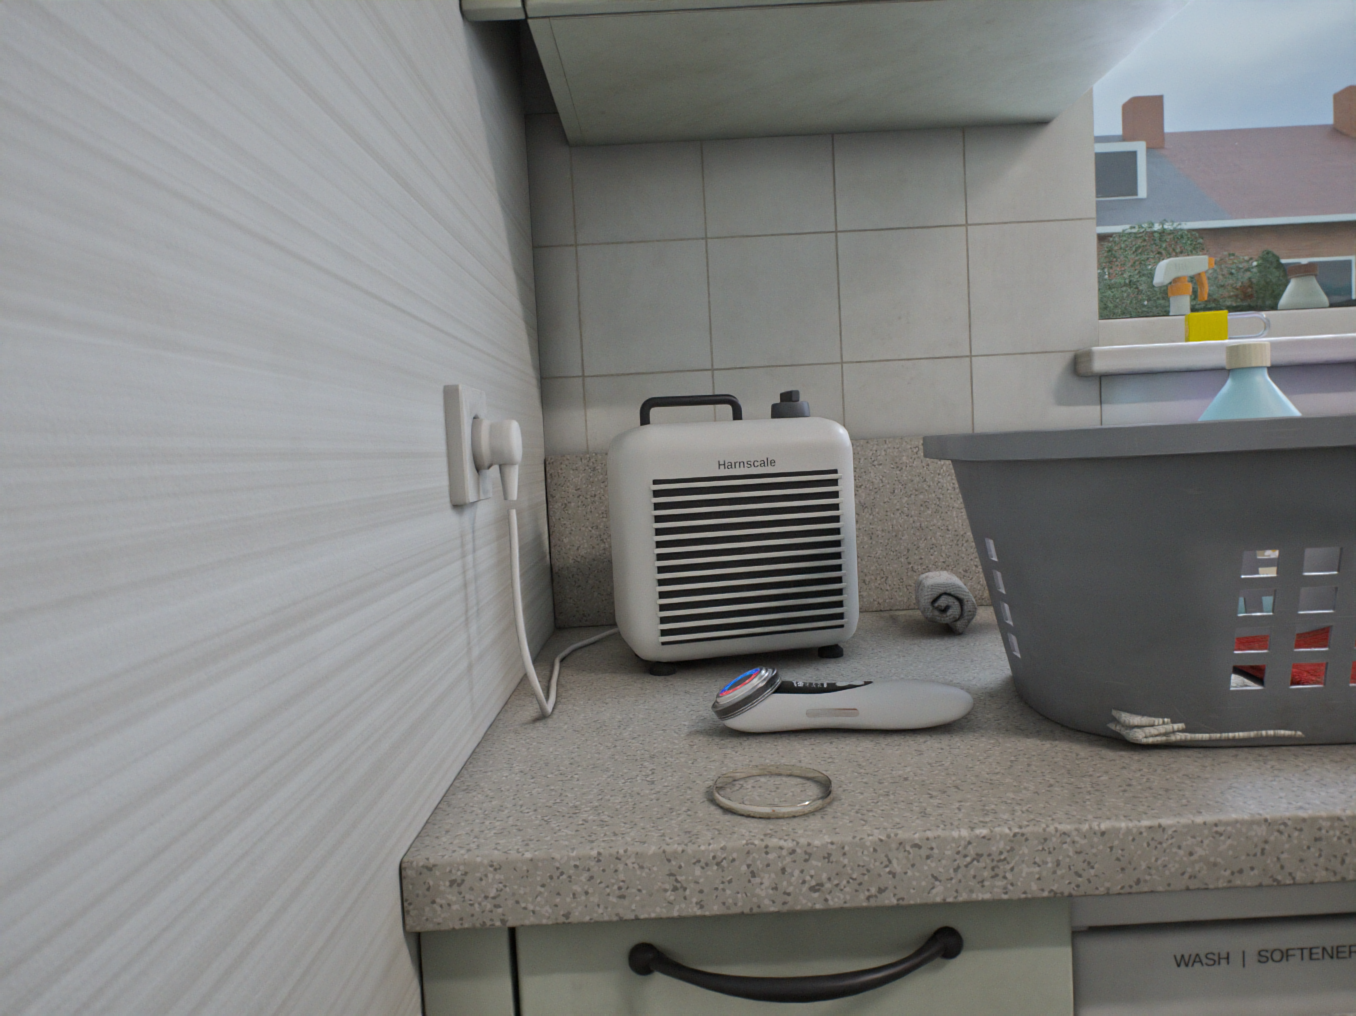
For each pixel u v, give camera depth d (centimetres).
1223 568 53.0
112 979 23.3
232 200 32.0
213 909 28.3
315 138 40.1
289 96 37.5
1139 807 47.9
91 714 23.0
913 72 88.3
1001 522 61.3
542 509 102.7
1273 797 48.3
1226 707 55.2
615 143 104.1
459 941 48.4
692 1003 48.7
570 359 106.2
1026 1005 48.8
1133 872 46.3
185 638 27.5
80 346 23.3
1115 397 106.8
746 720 62.2
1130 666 56.0
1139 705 56.6
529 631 89.6
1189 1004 51.5
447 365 62.0
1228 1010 51.6
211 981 28.0
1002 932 48.5
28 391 21.3
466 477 61.0
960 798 50.4
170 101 28.3
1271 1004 51.6
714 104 93.8
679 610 79.7
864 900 46.3
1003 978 48.7
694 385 106.4
